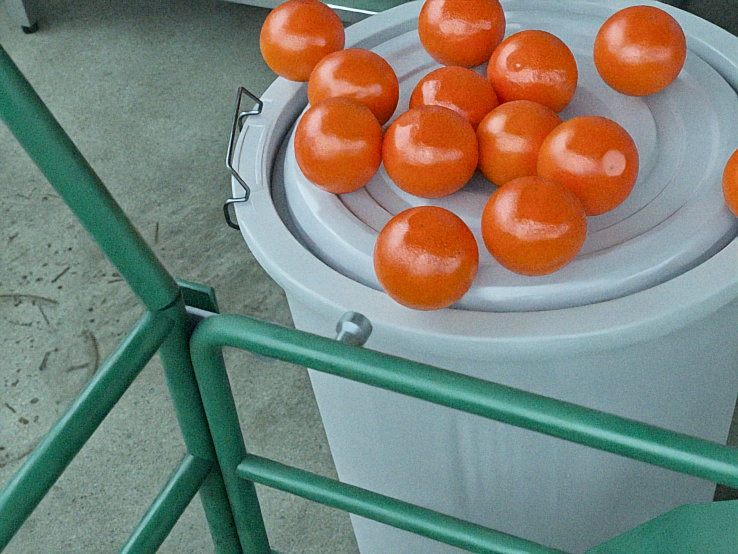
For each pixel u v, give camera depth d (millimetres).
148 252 824
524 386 1064
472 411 772
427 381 779
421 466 1184
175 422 1722
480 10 1193
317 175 1092
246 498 955
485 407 766
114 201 807
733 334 1134
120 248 811
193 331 851
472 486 1176
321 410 1304
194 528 1596
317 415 1706
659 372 1086
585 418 745
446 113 1080
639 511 1226
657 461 731
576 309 1011
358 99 1132
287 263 1086
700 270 1030
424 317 1022
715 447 721
